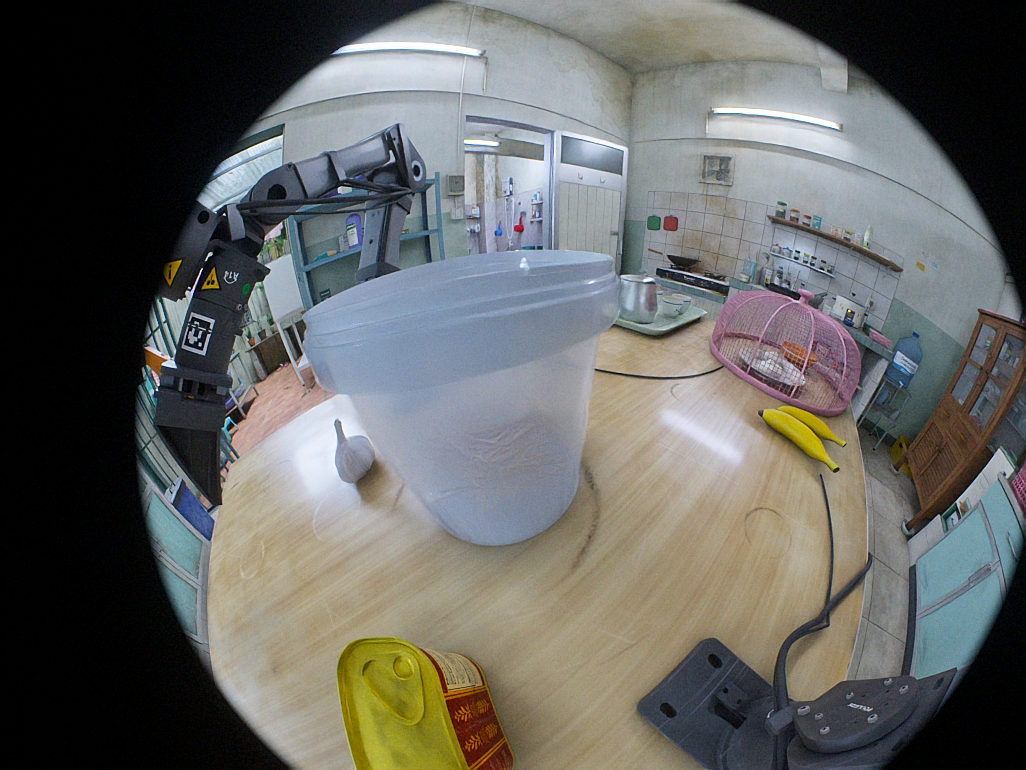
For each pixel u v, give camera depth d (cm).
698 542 20.6
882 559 71.7
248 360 179.0
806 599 14.9
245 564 10.2
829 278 137.2
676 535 21.2
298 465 22.8
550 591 17.3
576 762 7.4
